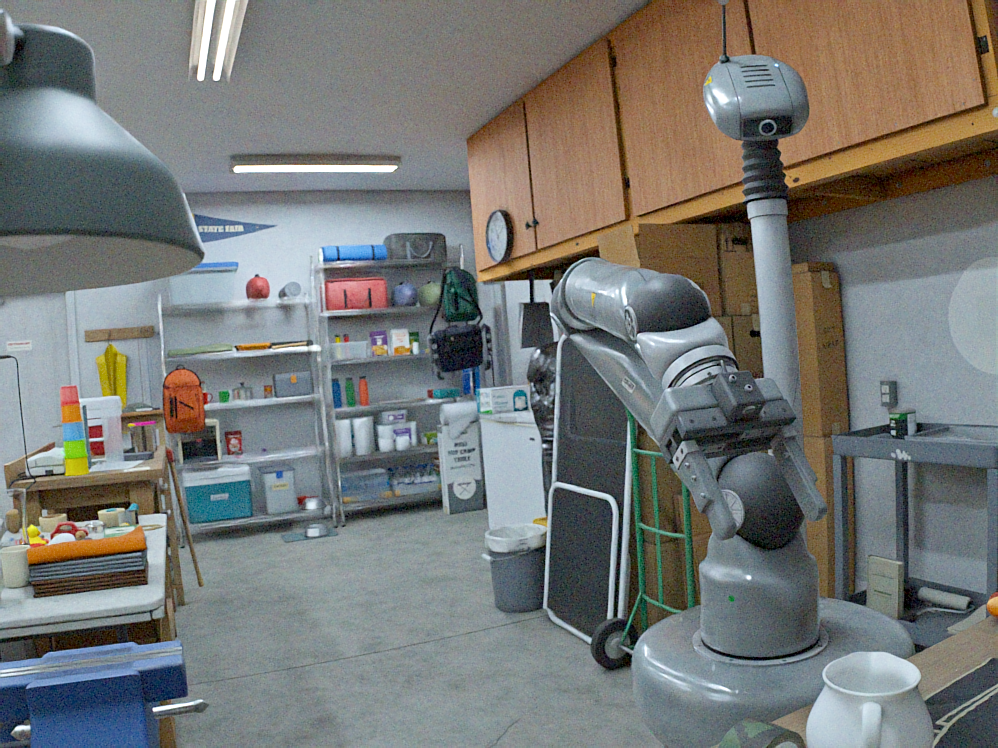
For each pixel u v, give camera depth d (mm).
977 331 2528
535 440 4383
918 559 2825
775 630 826
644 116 3240
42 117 250
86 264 358
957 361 2620
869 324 3006
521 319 5194
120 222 251
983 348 2510
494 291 6502
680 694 831
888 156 2138
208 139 4556
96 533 2349
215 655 3151
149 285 5703
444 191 6718
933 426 2670
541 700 2559
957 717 498
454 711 2522
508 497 4796
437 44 3494
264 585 4262
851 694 444
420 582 4166
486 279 5038
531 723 2388
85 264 358
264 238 6078
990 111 1798
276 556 4958
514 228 4529
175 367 5778
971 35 1788
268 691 2755
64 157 241
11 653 2769
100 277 362
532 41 3542
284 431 6119
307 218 6224
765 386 634
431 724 2431
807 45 2342
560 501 3327
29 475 2666
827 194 2698
